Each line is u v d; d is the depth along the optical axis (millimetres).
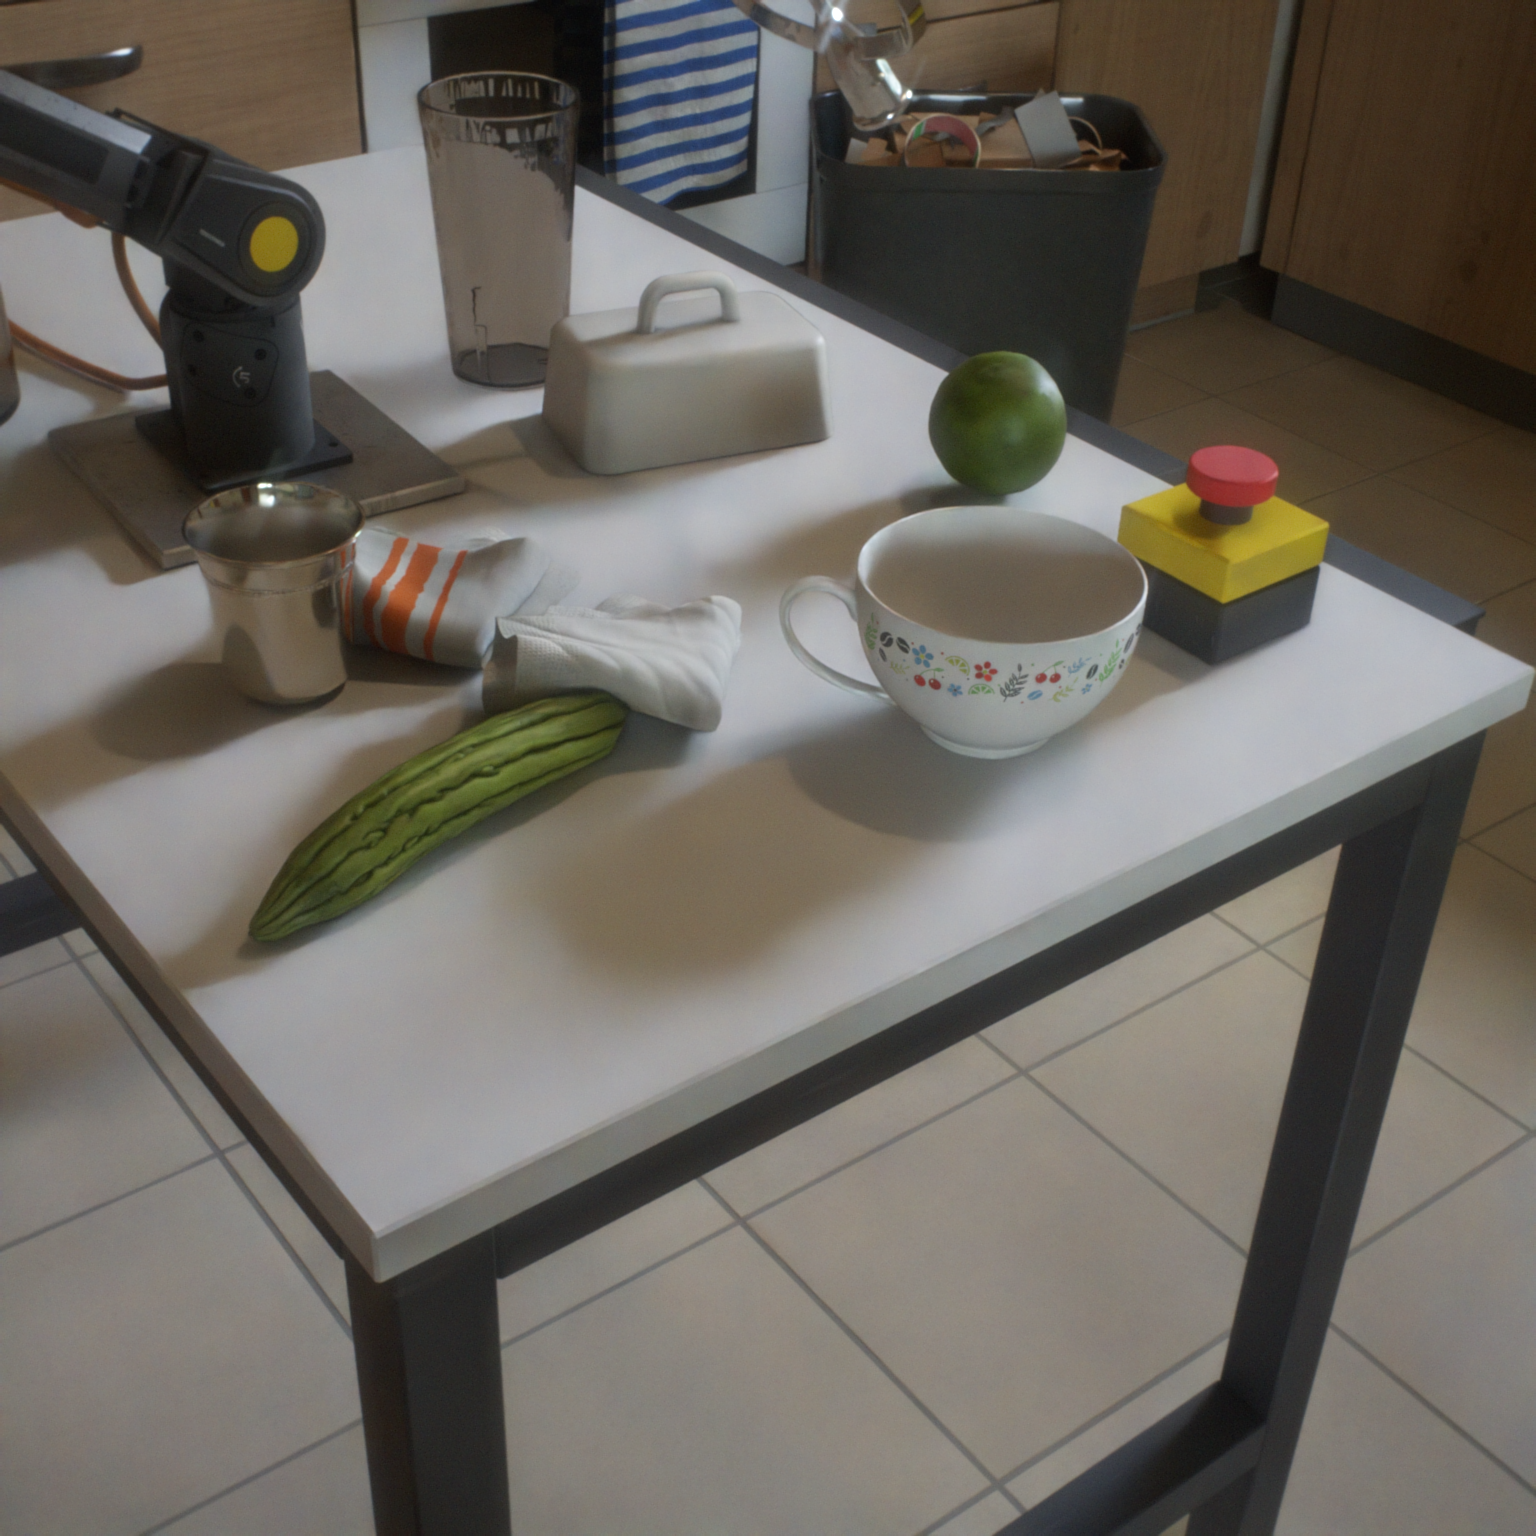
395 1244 657
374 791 785
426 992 746
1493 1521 1426
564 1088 707
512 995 746
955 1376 1515
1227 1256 1619
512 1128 690
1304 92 2973
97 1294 1556
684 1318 1552
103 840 816
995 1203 1659
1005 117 2382
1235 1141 1725
